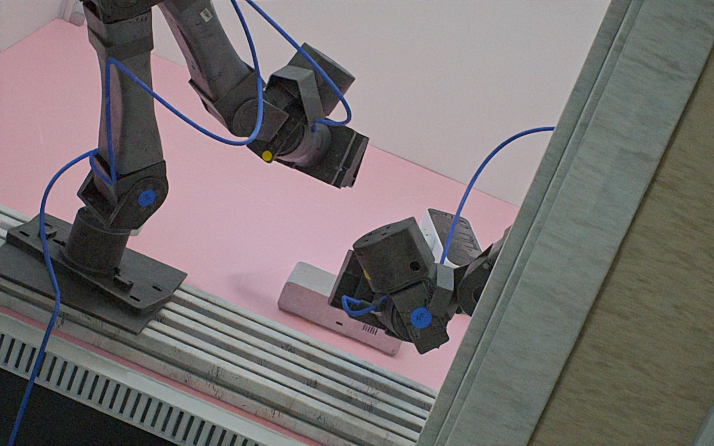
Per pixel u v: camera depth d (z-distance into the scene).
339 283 2.149
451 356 2.377
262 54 2.956
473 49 2.886
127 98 1.993
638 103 1.207
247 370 2.071
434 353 2.367
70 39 2.917
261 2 2.928
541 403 1.289
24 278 2.055
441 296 2.033
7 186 2.361
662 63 1.195
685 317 1.264
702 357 1.271
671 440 1.295
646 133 1.212
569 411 1.303
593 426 1.303
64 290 2.063
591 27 2.839
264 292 2.351
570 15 2.839
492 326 1.293
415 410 2.118
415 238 2.029
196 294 2.186
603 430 1.303
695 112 1.216
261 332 2.159
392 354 2.322
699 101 1.213
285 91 2.154
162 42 2.983
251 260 2.422
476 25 2.873
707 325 1.262
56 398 3.080
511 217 2.903
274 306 2.325
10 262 2.077
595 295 1.257
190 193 2.546
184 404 2.035
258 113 2.017
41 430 2.977
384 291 2.043
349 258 2.143
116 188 2.044
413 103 2.934
